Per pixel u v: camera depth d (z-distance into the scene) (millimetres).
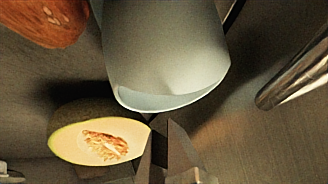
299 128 191
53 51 203
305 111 184
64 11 111
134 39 137
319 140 181
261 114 219
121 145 303
